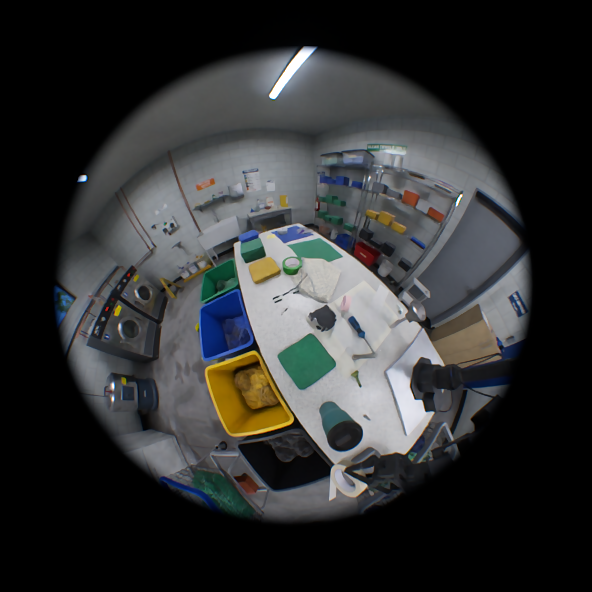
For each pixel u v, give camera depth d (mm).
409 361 210
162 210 786
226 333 707
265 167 1364
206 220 1605
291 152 1230
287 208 1946
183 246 1608
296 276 548
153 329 867
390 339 309
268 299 482
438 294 737
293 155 1305
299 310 441
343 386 238
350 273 560
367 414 142
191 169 654
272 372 290
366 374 248
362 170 941
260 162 1231
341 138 665
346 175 1255
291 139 948
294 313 434
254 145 866
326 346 340
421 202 501
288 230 949
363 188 952
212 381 337
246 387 432
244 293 510
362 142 513
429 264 762
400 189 661
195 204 1162
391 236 1240
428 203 416
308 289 472
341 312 420
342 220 1854
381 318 376
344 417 106
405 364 210
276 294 498
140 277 793
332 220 1916
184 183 767
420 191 421
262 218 1902
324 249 711
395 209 929
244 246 652
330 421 109
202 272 2075
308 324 401
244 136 624
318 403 210
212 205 1460
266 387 449
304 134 874
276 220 2542
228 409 268
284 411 319
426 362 165
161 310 1262
